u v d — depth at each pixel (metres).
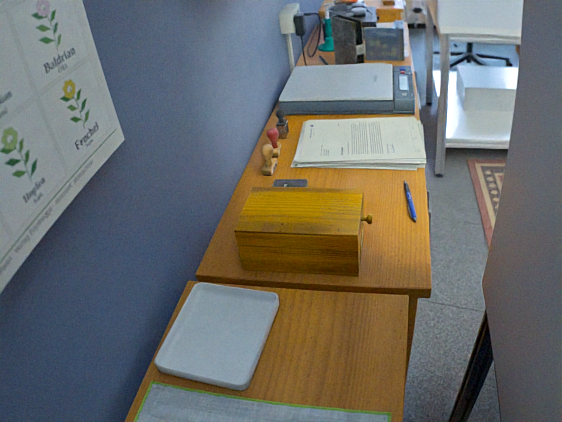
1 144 0.370
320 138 1.155
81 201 0.524
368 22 1.729
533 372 0.419
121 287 0.612
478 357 0.764
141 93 0.649
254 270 0.833
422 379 1.385
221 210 0.984
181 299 0.745
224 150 0.991
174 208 0.769
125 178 0.619
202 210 0.885
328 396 0.568
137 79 0.636
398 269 0.785
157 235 0.713
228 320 0.693
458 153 2.396
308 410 0.554
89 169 0.507
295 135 1.216
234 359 0.633
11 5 0.359
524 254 0.485
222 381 0.584
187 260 0.823
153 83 0.682
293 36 1.622
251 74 1.157
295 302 0.709
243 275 0.828
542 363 0.396
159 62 0.695
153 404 0.586
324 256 0.773
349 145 1.109
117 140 0.562
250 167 1.118
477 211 1.998
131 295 0.637
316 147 1.122
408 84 1.269
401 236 0.851
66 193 0.467
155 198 0.705
